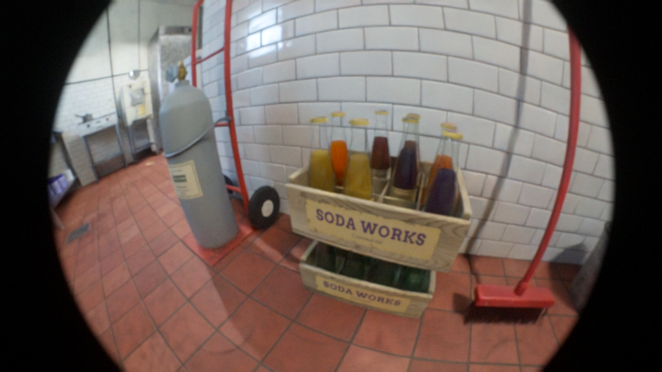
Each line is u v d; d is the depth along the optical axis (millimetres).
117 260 450
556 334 177
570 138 172
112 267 408
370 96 515
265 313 427
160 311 339
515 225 439
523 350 192
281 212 874
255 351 315
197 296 434
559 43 179
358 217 328
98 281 324
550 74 230
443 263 285
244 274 548
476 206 493
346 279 418
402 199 376
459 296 419
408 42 402
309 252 486
